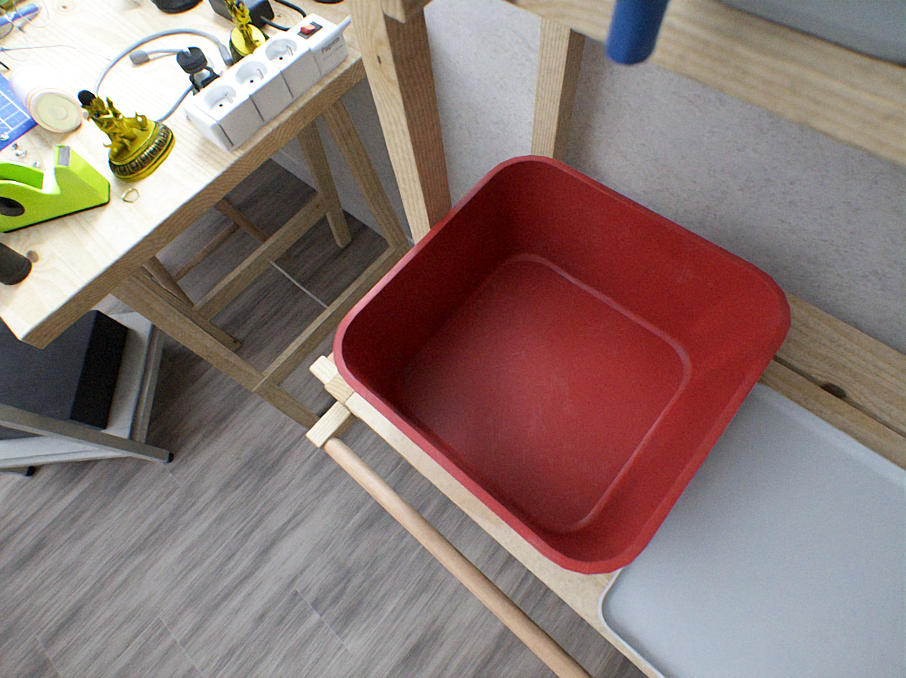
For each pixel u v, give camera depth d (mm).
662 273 458
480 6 547
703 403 404
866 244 453
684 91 460
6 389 1013
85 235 507
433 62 675
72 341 1045
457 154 810
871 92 148
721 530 438
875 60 152
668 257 439
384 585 1015
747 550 429
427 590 1003
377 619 991
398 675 948
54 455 1069
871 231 440
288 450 1156
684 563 430
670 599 420
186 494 1138
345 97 925
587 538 405
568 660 457
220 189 536
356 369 420
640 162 560
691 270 432
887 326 503
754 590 417
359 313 414
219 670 984
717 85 176
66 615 1057
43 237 512
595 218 467
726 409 348
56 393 997
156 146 529
